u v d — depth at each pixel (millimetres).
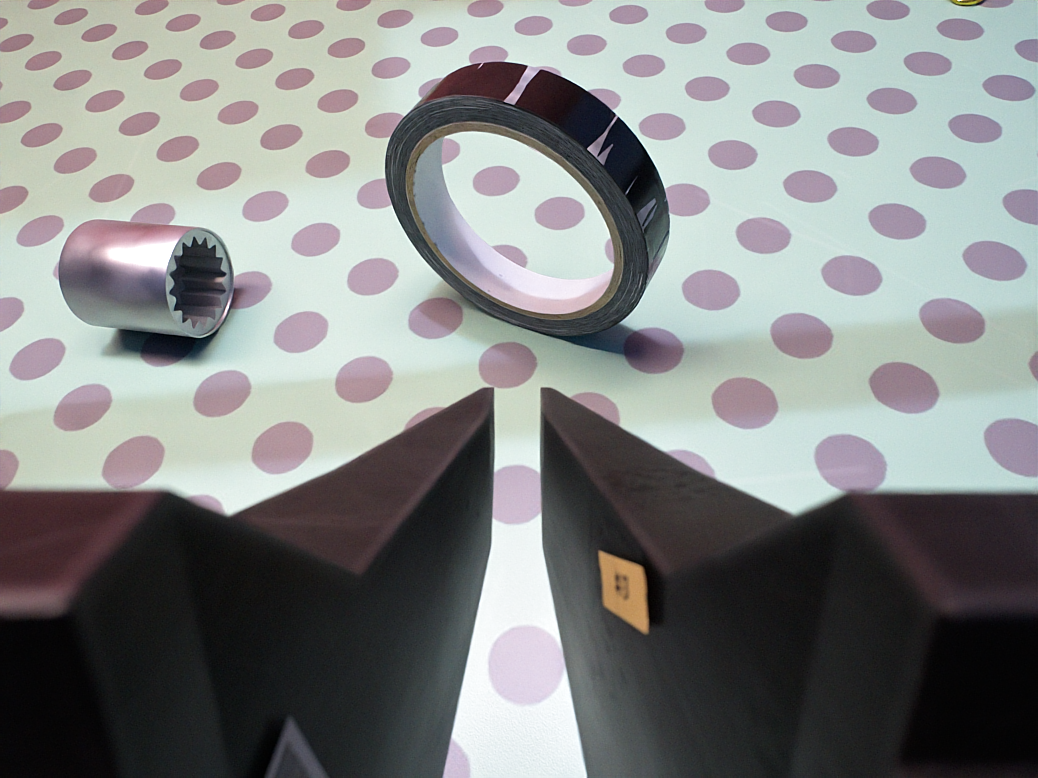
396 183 270
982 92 369
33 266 355
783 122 369
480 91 222
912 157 344
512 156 372
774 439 261
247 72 446
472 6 469
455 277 298
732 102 383
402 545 53
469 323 307
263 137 402
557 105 218
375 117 404
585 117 220
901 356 277
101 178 393
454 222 295
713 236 325
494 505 255
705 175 350
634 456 68
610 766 61
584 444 72
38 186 394
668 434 266
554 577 83
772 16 429
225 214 365
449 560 68
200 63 457
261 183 378
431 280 324
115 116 429
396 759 55
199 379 302
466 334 303
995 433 254
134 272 283
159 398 298
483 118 226
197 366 306
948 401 264
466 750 209
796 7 433
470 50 437
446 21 461
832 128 362
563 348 294
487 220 345
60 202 384
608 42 429
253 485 269
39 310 336
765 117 372
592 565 64
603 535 59
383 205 358
